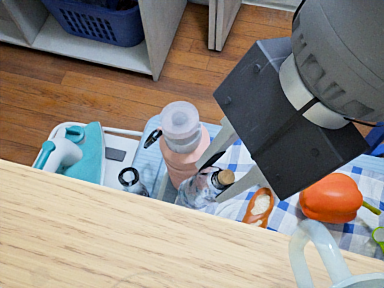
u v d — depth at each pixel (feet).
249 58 1.005
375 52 0.688
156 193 2.116
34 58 6.237
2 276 0.773
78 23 5.755
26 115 5.788
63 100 5.880
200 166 1.319
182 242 0.787
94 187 0.845
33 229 0.811
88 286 0.758
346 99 0.776
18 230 0.811
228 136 1.181
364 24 0.679
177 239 0.790
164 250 0.782
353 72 0.729
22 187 0.852
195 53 6.174
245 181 1.177
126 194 0.836
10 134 5.659
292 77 0.890
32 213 0.826
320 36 0.753
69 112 5.786
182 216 0.811
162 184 2.137
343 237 1.979
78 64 6.160
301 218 2.027
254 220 1.944
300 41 0.817
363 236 1.978
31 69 6.146
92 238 0.798
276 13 6.458
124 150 2.302
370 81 0.725
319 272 0.754
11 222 0.819
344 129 0.954
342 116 0.882
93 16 5.450
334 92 0.795
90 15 5.450
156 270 0.766
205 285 0.751
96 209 0.824
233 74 1.058
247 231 0.792
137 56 5.940
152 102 5.811
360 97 0.759
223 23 5.629
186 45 6.248
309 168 0.954
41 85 6.010
